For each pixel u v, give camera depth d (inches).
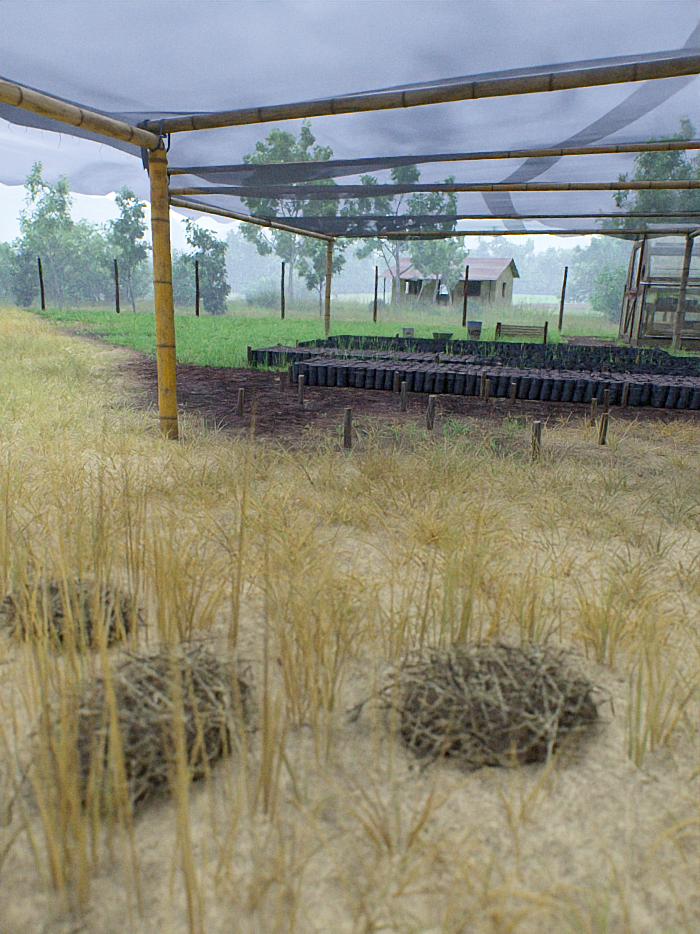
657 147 179.80
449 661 52.72
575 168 207.25
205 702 48.17
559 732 49.74
